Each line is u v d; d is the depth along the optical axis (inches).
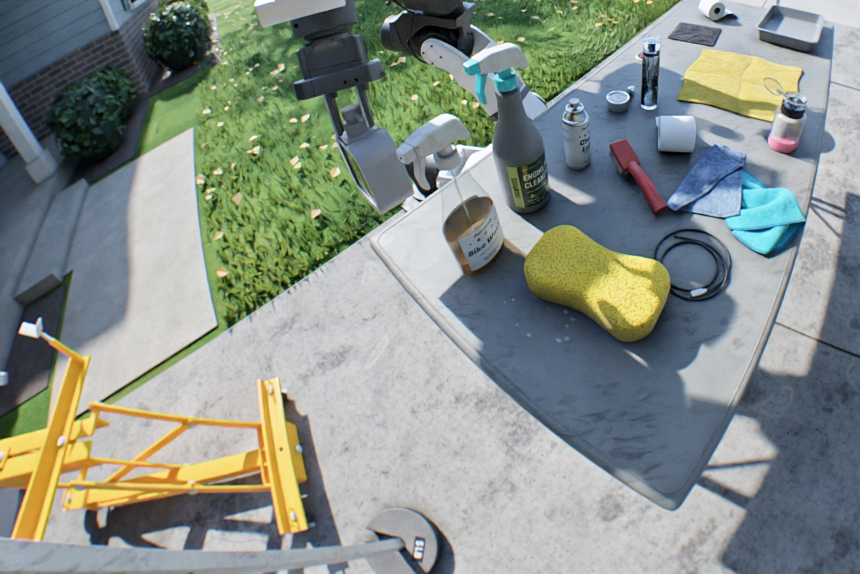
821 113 28.84
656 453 10.52
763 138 27.49
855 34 100.53
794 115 24.06
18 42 66.19
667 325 16.07
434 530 18.64
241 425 22.89
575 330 16.60
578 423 12.28
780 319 35.98
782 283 16.61
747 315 15.54
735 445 24.28
